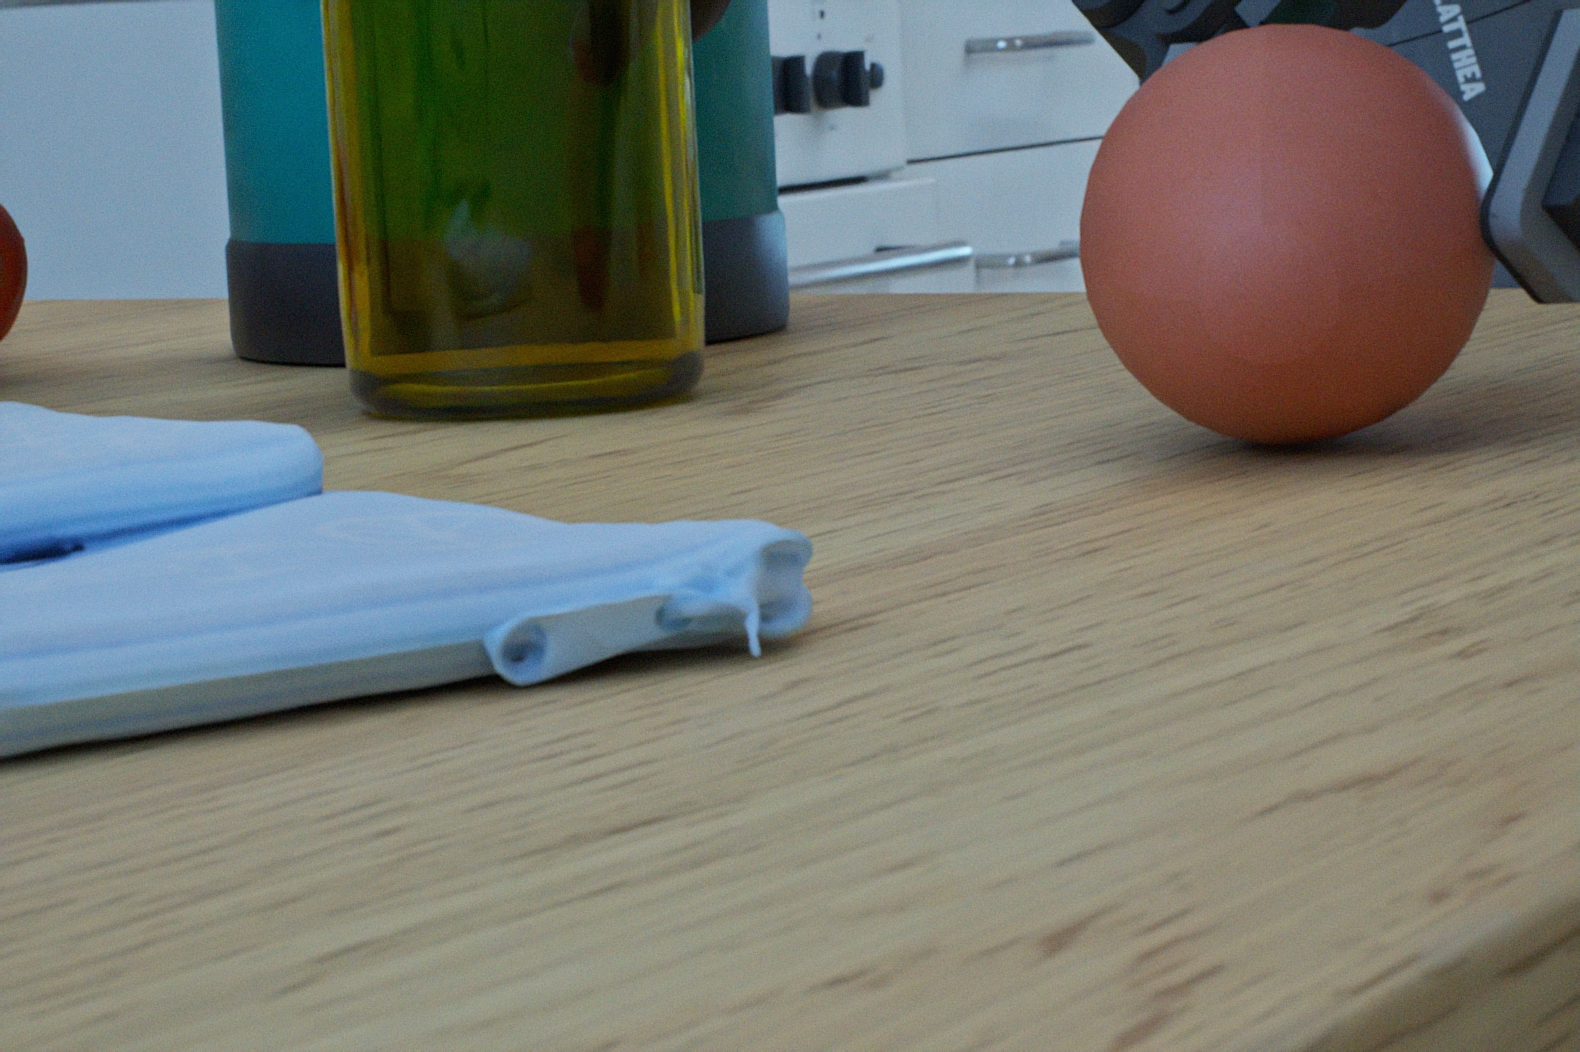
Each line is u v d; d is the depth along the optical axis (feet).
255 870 1.157
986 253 10.073
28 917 1.112
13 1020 0.999
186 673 1.360
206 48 8.247
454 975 1.022
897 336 2.737
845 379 2.466
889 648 1.480
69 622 1.354
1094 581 1.615
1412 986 0.989
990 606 1.565
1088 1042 0.928
